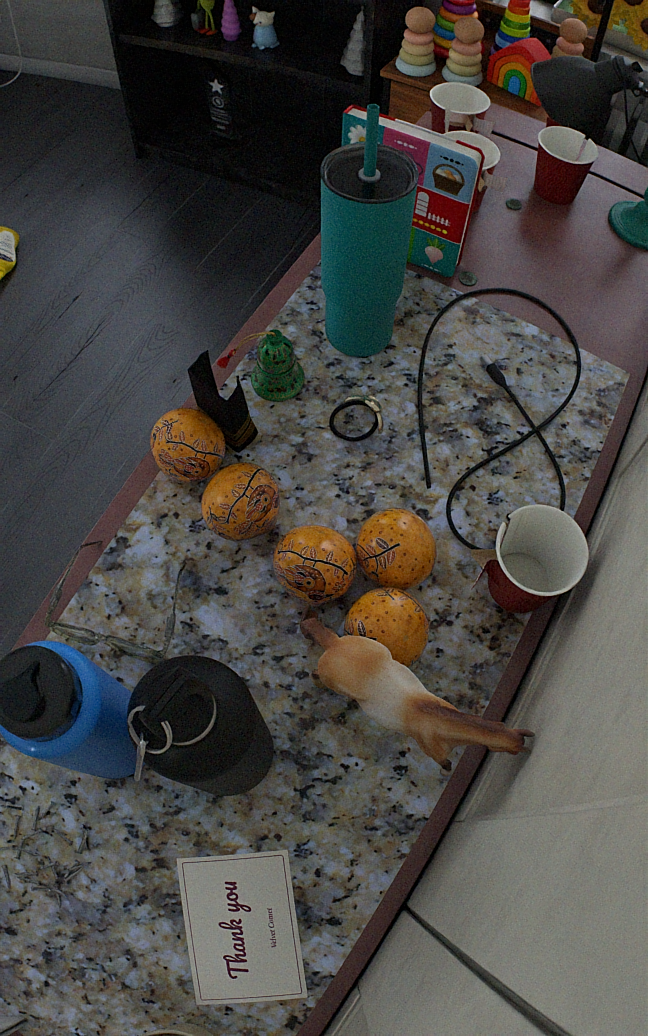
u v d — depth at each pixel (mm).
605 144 1412
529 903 308
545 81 1124
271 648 716
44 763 665
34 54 2281
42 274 1901
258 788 661
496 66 1305
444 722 555
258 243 1930
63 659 482
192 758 461
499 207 966
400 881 625
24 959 582
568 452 804
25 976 574
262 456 800
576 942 229
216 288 1864
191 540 761
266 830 644
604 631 505
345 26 1623
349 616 670
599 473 794
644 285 912
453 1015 298
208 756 463
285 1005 574
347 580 686
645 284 913
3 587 1534
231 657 712
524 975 254
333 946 599
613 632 477
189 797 656
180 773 464
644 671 363
